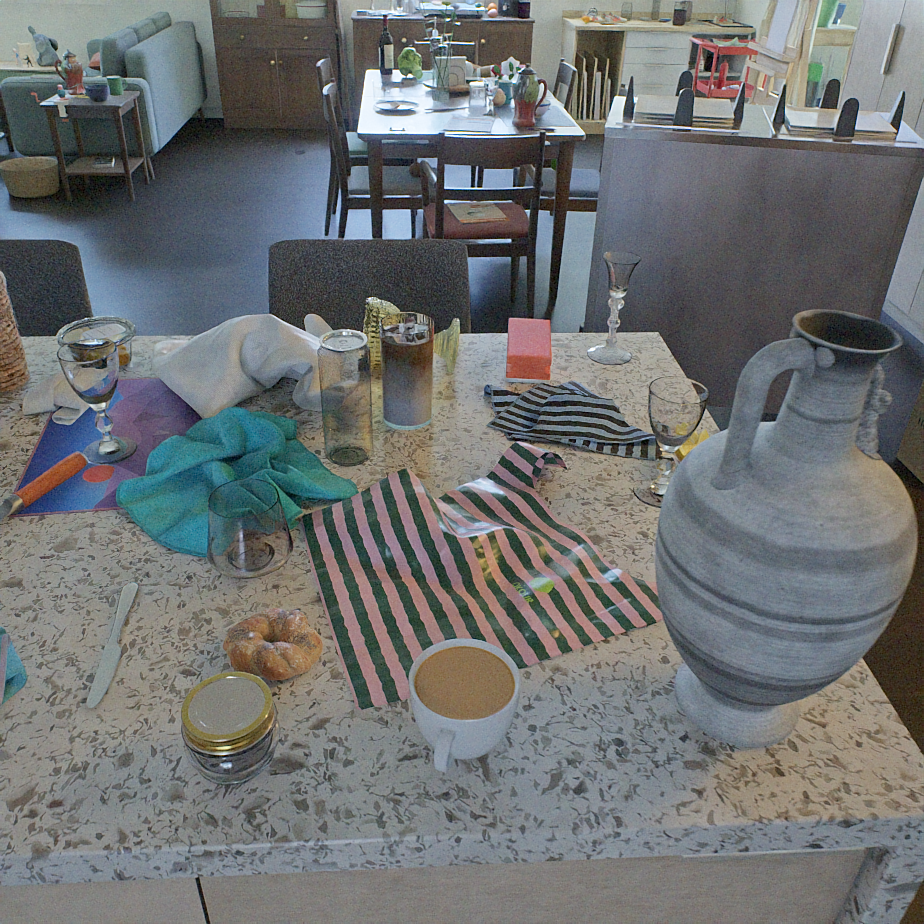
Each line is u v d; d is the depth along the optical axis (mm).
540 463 1104
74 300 1621
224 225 4833
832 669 669
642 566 978
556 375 1373
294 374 1306
